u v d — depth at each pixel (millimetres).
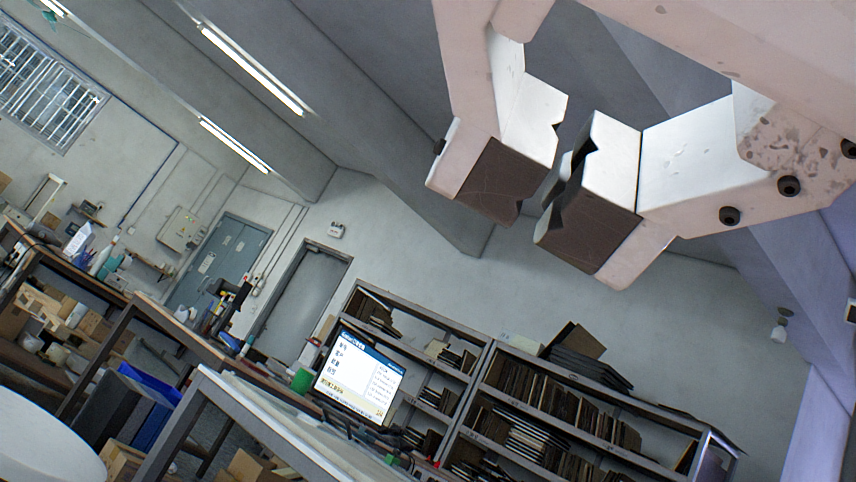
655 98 3111
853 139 74
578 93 4684
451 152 104
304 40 5978
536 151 101
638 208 98
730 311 5515
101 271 4361
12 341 4256
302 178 9460
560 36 3089
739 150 87
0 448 1003
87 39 9714
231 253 9968
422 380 6773
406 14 5018
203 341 2740
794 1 68
